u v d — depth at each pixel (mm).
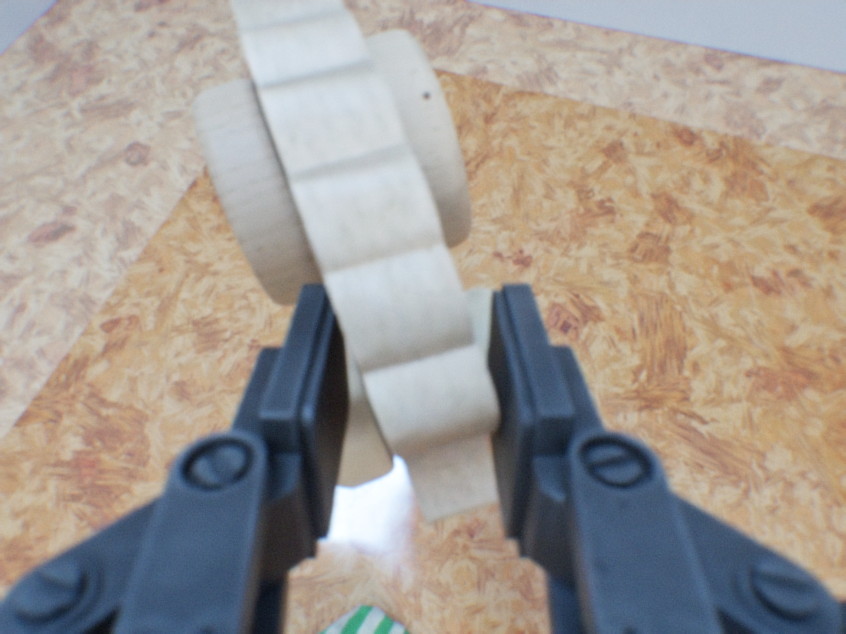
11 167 579
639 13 590
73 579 63
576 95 574
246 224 128
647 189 513
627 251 485
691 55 589
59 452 435
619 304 462
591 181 522
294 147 86
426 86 129
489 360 114
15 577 395
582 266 481
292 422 78
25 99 625
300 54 92
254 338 469
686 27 584
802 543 373
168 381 456
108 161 574
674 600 58
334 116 86
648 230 493
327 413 93
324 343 94
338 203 83
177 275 503
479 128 561
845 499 384
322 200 83
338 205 83
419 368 90
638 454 76
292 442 80
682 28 586
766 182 508
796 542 374
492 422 94
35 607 61
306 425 80
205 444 77
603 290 469
